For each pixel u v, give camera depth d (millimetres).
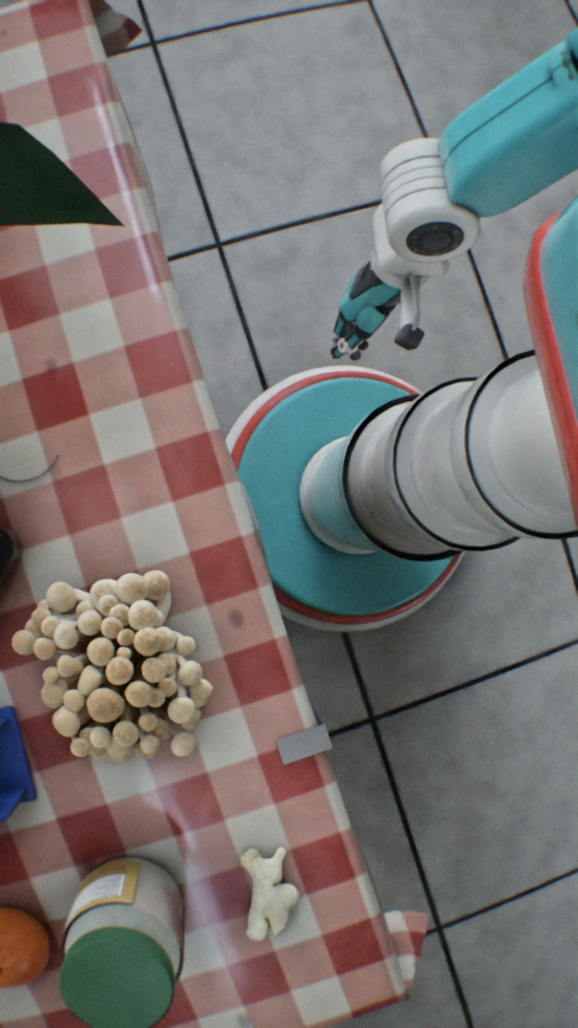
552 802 1342
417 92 1341
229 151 1301
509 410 454
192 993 531
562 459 336
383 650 1313
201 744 536
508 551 1341
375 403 1165
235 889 537
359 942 546
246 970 536
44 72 532
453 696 1325
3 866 519
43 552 527
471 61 1354
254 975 537
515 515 490
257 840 539
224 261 1296
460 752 1325
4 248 527
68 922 449
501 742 1333
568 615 1351
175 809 533
